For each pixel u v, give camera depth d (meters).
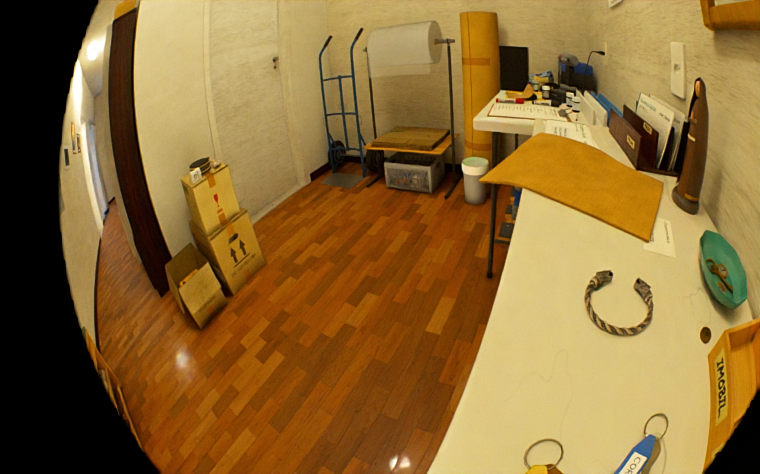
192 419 0.469
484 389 0.158
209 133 1.454
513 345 0.187
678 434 0.057
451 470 0.106
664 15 0.398
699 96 0.233
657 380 0.114
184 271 1.158
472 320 1.176
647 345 0.147
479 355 0.184
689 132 0.274
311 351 1.025
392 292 1.357
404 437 0.709
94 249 0.874
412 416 0.788
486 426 0.132
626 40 0.785
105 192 2.482
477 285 1.363
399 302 1.298
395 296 1.333
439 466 0.109
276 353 0.982
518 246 0.289
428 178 2.167
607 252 0.258
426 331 1.142
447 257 1.568
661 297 0.183
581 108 1.110
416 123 2.499
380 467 0.592
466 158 2.053
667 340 0.140
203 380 0.704
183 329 0.921
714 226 0.238
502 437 0.123
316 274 1.473
